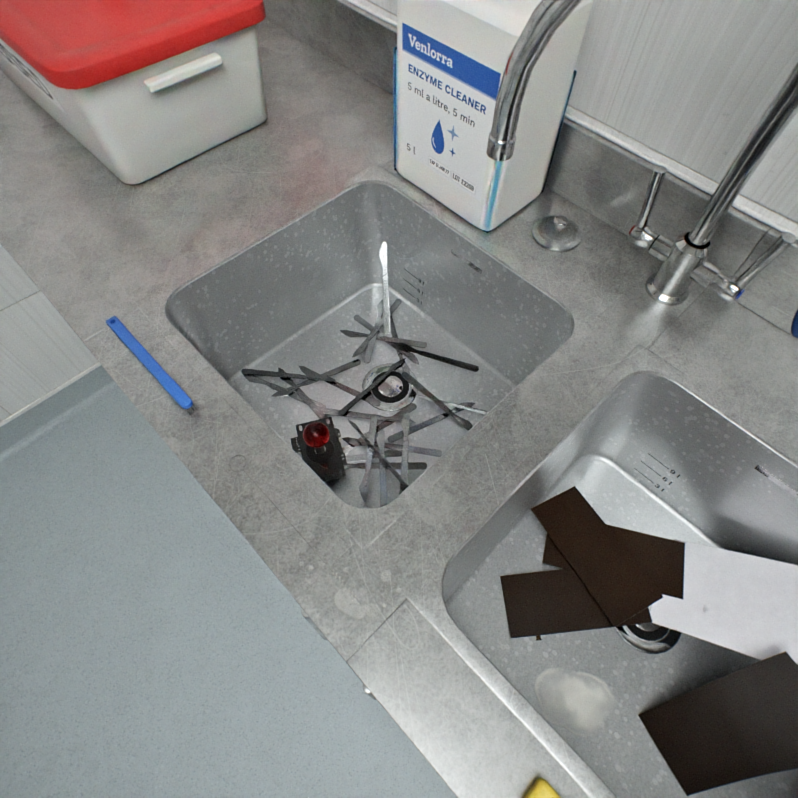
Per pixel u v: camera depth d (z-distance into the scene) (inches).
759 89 21.21
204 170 30.89
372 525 20.09
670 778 22.87
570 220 29.00
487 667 17.70
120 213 28.86
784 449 22.16
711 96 22.38
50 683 48.31
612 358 24.48
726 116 22.41
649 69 23.45
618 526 28.50
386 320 34.76
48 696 47.83
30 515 56.14
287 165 31.29
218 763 45.33
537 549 27.75
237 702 47.67
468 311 32.08
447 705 17.15
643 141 25.54
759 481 23.68
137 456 59.91
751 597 24.21
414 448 30.47
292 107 34.39
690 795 22.66
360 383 32.89
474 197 27.43
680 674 24.86
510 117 18.23
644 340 25.06
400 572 19.27
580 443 27.09
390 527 20.11
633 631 25.78
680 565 26.50
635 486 29.71
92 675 48.58
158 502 57.17
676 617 25.31
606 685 24.56
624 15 22.98
